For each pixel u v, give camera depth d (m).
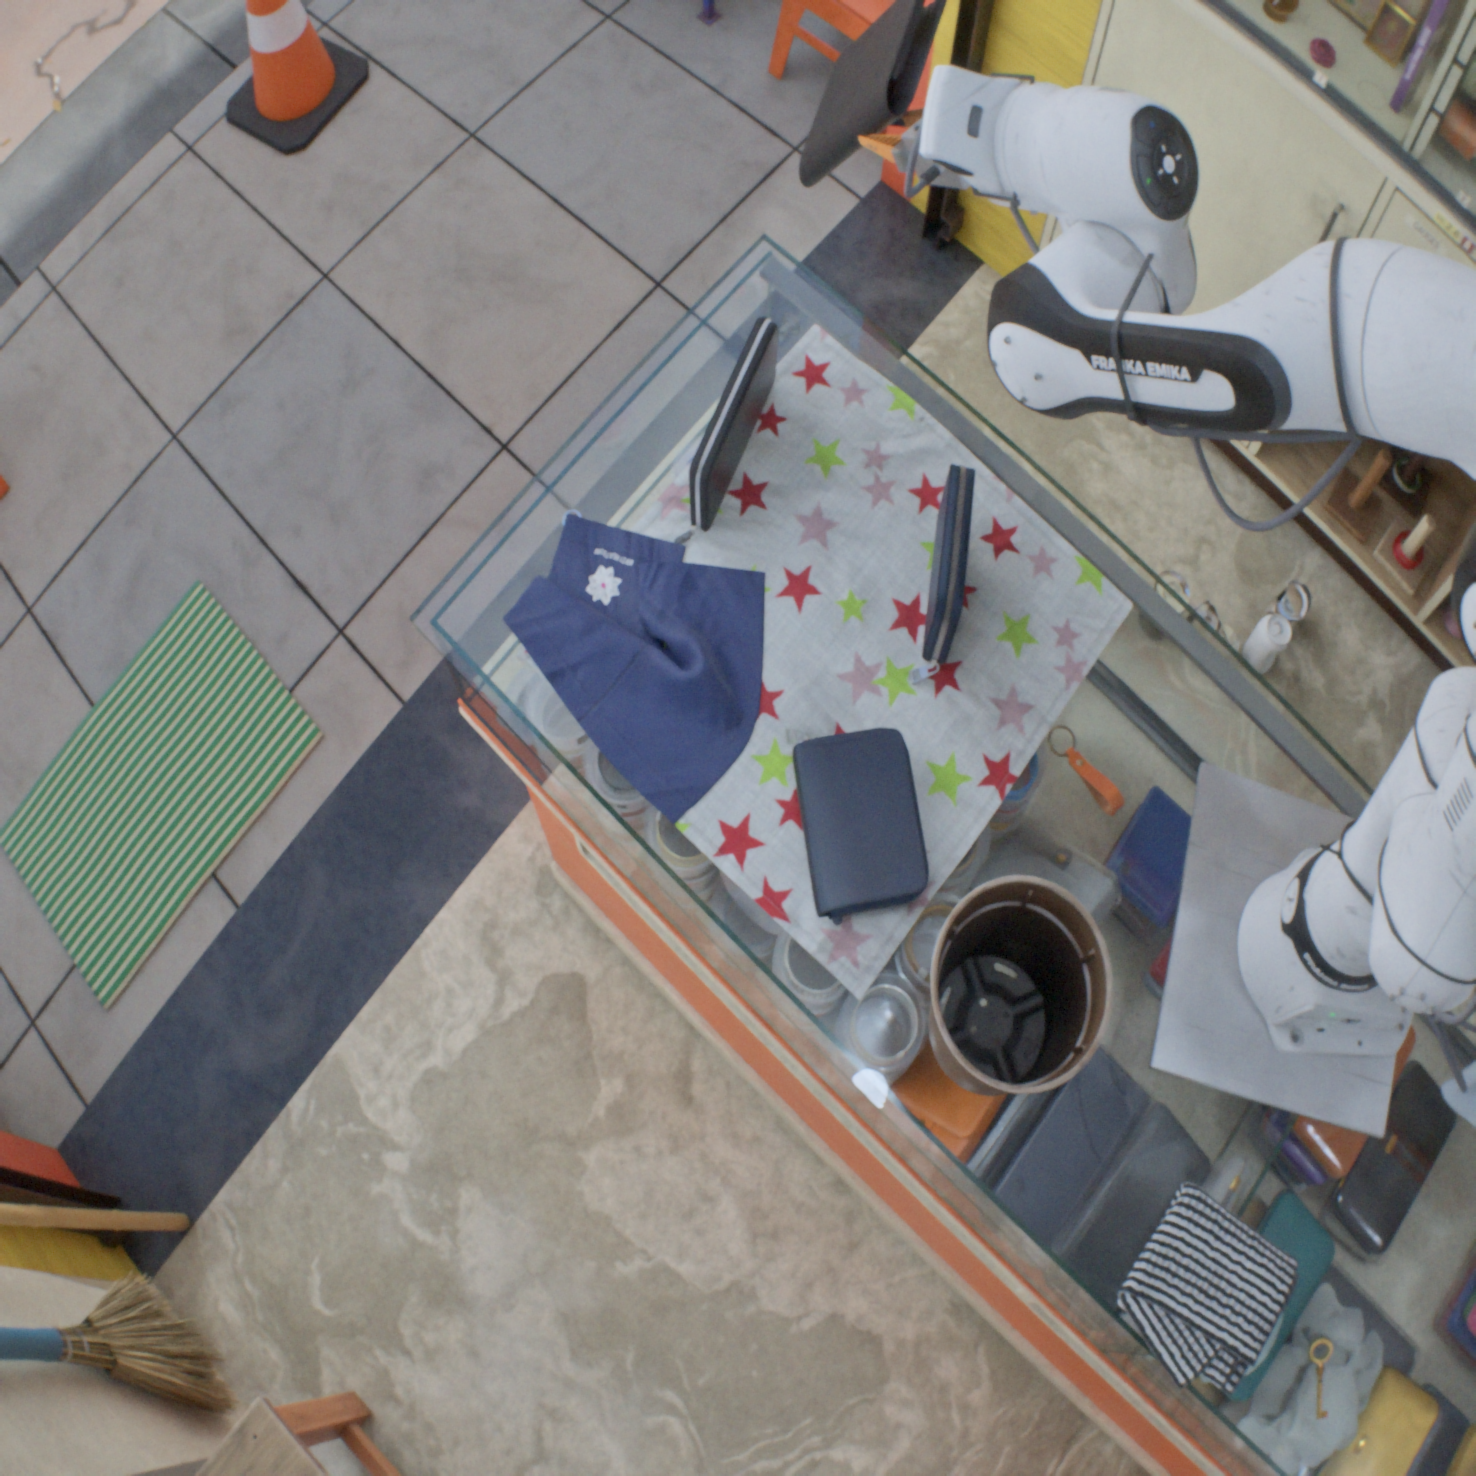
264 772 2.304
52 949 2.202
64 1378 1.430
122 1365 1.546
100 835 2.266
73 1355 1.432
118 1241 1.988
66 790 2.289
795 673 1.335
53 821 2.271
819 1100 1.786
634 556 1.371
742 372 1.325
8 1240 1.605
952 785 1.300
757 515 1.389
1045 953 1.188
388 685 2.366
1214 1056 1.209
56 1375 1.415
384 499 2.483
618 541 1.376
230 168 2.763
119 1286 1.741
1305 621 2.425
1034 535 1.386
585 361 2.579
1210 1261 1.135
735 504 1.392
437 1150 2.115
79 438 2.538
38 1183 1.773
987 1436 1.975
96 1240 1.947
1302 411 0.745
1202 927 1.248
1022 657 1.342
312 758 2.322
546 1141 2.124
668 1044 2.176
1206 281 2.213
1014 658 1.342
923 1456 1.966
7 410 2.567
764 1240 2.078
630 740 1.309
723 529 1.383
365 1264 2.052
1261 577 2.452
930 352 2.594
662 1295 2.049
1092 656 1.344
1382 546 2.350
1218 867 1.267
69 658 2.381
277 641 2.392
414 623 1.350
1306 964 1.120
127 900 2.228
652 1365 2.013
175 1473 1.513
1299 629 2.419
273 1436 1.506
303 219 2.706
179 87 2.861
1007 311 0.874
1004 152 0.892
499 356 2.584
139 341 2.613
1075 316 0.839
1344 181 1.810
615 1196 2.098
